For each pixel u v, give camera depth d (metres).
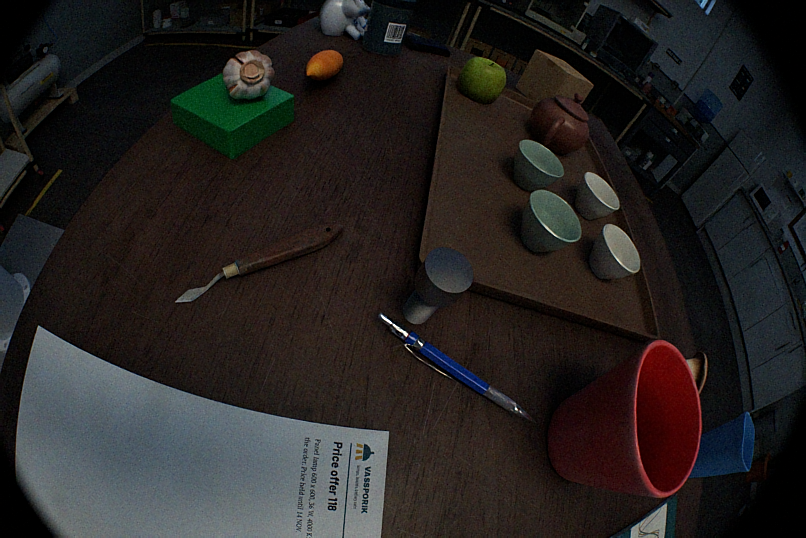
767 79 1.003
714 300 1.873
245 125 0.250
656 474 0.125
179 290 0.189
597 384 0.171
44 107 0.970
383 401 0.189
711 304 1.808
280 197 0.254
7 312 0.162
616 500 0.172
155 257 0.195
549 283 0.275
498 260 0.273
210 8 2.149
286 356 0.189
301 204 0.255
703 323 1.604
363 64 0.437
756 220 1.556
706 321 1.637
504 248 0.283
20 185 0.783
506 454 0.186
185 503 0.118
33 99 0.791
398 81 0.426
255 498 0.135
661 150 2.358
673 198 2.702
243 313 0.195
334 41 0.476
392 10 0.398
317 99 0.348
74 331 0.143
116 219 0.198
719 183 2.103
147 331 0.167
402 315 0.226
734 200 1.886
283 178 0.266
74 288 0.157
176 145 0.257
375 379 0.196
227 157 0.264
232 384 0.169
